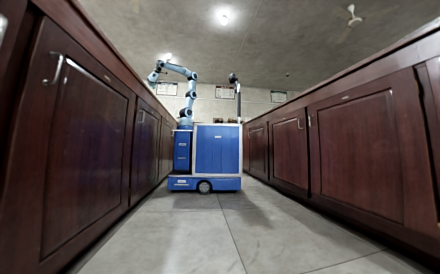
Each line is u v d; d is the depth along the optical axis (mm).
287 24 2816
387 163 530
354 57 3684
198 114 5603
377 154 572
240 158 1387
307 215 904
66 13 338
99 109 526
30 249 268
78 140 425
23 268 256
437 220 380
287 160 1265
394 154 508
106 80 559
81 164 438
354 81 699
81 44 410
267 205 1097
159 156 1448
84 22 407
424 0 1969
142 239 635
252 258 541
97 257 486
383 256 484
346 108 733
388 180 521
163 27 2954
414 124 447
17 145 250
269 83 5707
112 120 619
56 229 331
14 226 243
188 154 1514
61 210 352
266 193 1397
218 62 4332
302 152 1078
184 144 1521
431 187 396
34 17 276
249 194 1370
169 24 2879
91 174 486
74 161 408
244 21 2805
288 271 466
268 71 4784
